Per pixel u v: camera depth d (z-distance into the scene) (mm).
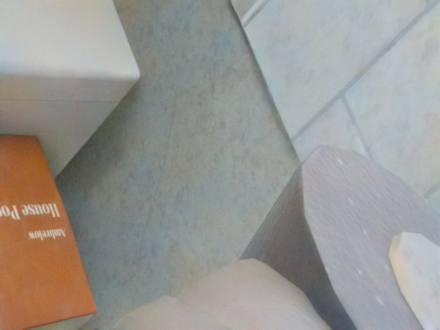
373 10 544
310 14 572
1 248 450
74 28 506
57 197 509
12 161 491
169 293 669
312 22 572
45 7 493
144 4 677
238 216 626
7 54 448
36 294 458
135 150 687
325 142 568
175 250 664
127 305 697
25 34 467
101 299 715
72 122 536
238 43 622
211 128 639
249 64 617
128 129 691
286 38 584
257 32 599
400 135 535
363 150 551
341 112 560
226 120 631
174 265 665
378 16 542
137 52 683
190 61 650
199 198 648
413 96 529
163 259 672
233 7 624
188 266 657
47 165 516
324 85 567
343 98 559
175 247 664
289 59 583
